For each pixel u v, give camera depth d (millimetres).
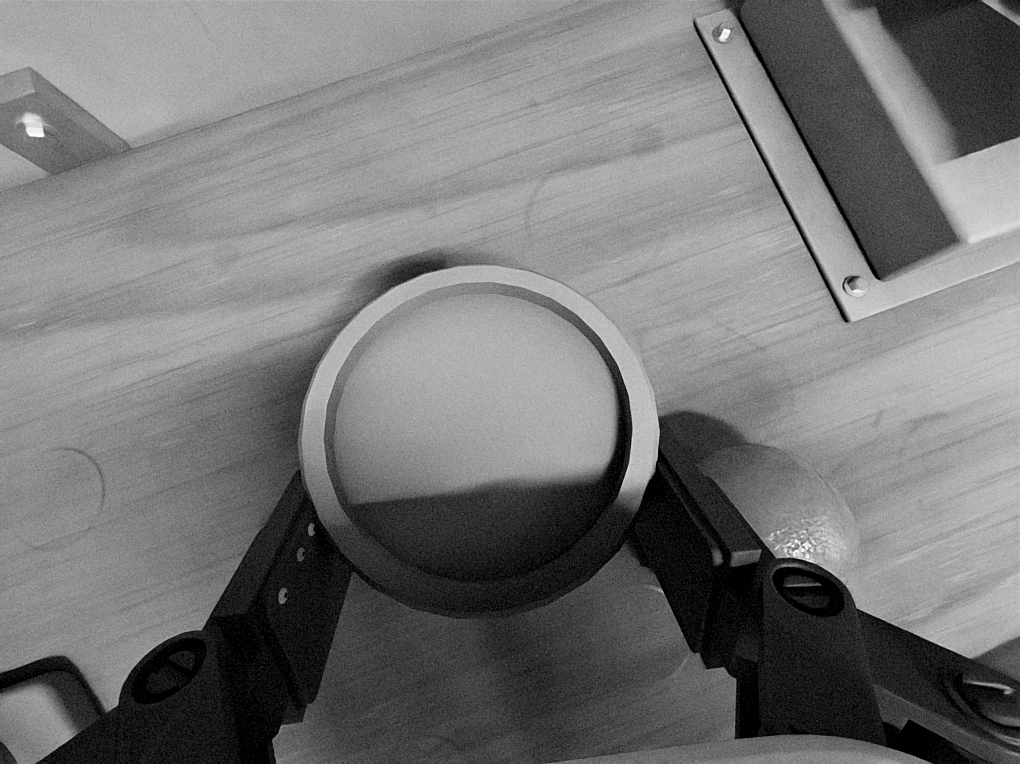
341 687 205
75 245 245
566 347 110
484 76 257
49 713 192
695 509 82
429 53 261
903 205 202
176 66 236
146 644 210
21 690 194
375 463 101
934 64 195
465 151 249
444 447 102
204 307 237
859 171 216
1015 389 221
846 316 226
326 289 238
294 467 222
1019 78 193
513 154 249
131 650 210
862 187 217
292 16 232
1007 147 188
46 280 242
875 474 216
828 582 69
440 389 107
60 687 198
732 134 248
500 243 240
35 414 230
